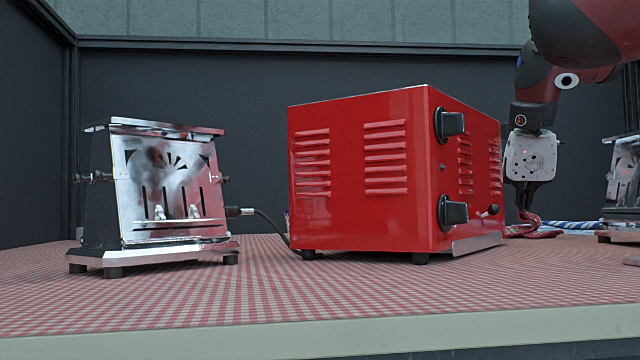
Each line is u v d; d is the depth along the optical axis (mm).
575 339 370
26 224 1254
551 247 861
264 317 354
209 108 1614
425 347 353
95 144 649
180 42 1584
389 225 660
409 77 1715
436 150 654
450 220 649
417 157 642
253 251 927
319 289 472
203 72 1619
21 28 1242
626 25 628
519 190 1117
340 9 1826
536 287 454
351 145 695
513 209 1738
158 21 1734
